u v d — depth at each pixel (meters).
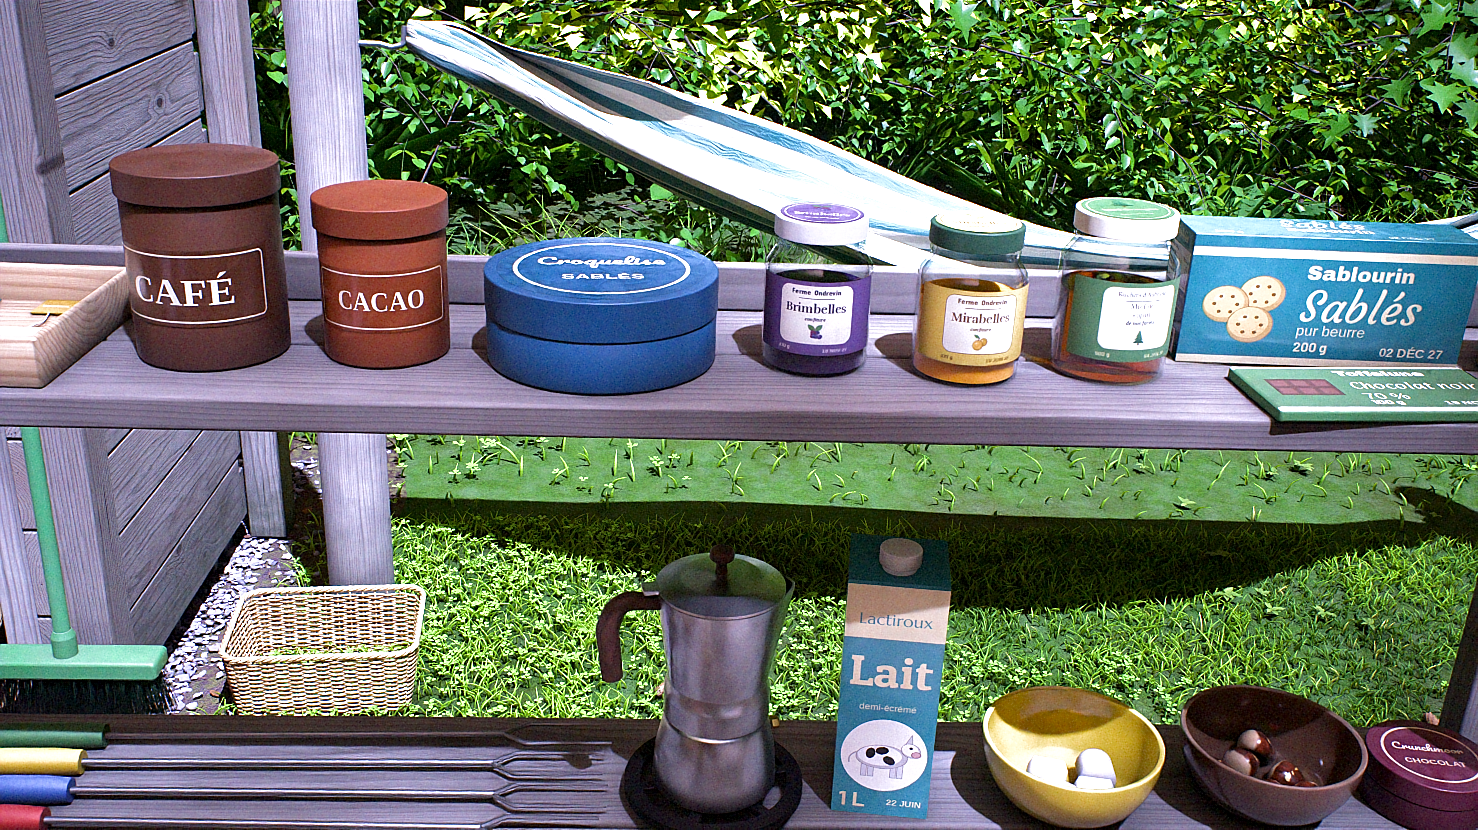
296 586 2.905
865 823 1.055
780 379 0.900
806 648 2.708
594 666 2.630
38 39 1.834
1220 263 0.932
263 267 0.874
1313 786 1.062
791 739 1.149
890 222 2.573
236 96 2.723
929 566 1.013
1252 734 1.113
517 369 0.872
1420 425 0.872
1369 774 1.093
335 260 0.867
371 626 2.652
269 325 0.889
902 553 0.995
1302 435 0.871
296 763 1.080
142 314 0.868
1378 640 2.828
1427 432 0.873
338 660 2.637
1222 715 1.135
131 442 2.389
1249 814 1.041
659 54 5.902
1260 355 0.956
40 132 1.844
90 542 2.054
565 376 0.858
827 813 1.063
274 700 2.442
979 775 1.114
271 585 2.907
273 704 2.446
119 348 0.908
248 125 2.747
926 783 1.050
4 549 2.076
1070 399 0.886
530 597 2.864
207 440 2.784
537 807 1.043
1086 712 1.120
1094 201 0.915
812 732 1.159
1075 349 0.910
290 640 2.637
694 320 0.874
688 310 0.867
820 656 2.679
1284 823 1.037
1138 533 3.220
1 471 2.028
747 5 5.521
